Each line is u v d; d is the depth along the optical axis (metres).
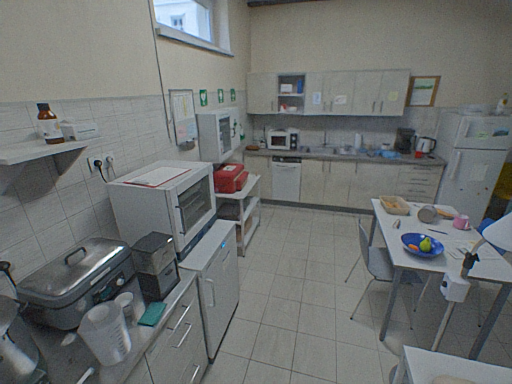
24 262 1.071
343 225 3.428
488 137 2.838
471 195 3.115
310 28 3.426
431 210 1.960
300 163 3.607
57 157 1.134
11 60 0.966
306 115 3.594
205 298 1.461
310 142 4.007
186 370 1.351
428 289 2.337
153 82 1.746
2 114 0.954
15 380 0.717
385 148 3.579
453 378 0.911
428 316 2.065
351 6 3.216
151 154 1.793
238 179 2.617
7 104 0.963
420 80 3.317
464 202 3.167
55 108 1.137
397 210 2.125
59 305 0.945
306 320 2.046
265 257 2.809
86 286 1.024
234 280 1.963
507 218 0.891
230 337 1.917
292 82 3.720
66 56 1.163
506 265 1.530
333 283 2.425
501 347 1.814
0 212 0.975
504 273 1.466
